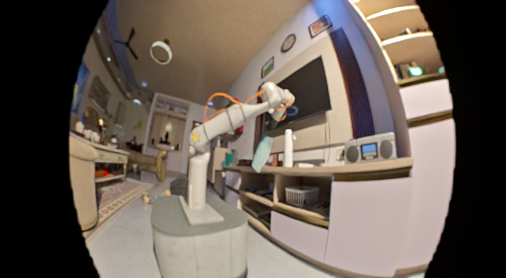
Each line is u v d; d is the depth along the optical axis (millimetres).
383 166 288
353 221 363
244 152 2200
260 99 1924
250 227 1032
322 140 959
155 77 2653
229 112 513
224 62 2694
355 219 358
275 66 1735
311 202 772
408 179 180
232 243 381
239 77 3145
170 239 227
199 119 4752
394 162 246
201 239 295
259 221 981
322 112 915
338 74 849
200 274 259
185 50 2105
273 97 540
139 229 412
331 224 449
